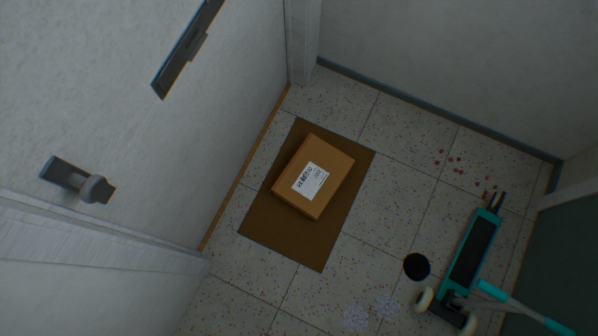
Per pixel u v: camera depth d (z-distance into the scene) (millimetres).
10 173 595
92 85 678
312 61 1869
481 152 1845
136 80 788
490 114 1716
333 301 1667
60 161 674
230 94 1294
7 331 620
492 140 1861
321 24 1677
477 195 1791
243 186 1796
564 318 1290
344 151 1831
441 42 1454
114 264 838
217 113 1260
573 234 1443
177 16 825
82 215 773
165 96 912
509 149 1850
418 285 1686
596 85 1311
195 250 1615
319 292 1676
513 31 1265
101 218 887
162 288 1242
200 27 920
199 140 1218
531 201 1785
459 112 1808
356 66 1846
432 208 1774
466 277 1635
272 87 1721
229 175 1686
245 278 1689
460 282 1630
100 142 766
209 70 1074
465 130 1874
